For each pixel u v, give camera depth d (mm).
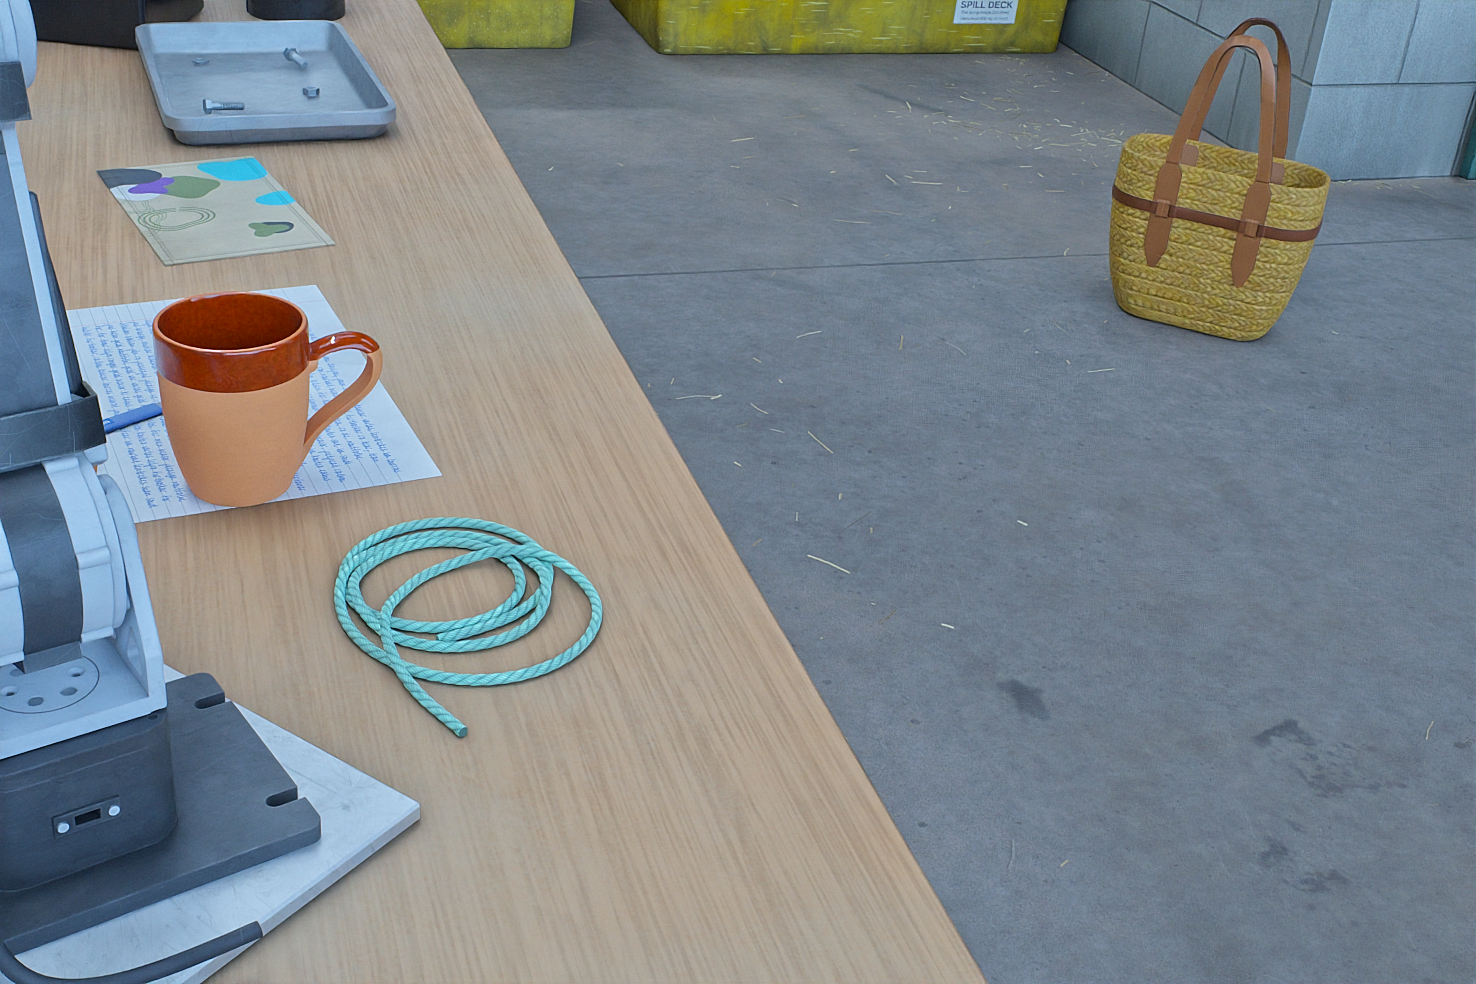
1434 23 4335
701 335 3310
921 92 4862
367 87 1639
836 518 2747
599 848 771
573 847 770
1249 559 2744
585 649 903
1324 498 2945
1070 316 3545
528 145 4186
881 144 4424
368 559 950
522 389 1158
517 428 1109
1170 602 2612
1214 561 2729
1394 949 1994
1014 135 4586
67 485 665
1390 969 1965
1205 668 2465
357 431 1087
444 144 1573
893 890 763
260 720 813
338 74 1725
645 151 4220
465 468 1058
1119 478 2946
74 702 693
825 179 4153
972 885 2028
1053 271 3755
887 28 5140
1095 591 2621
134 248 1308
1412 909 2056
